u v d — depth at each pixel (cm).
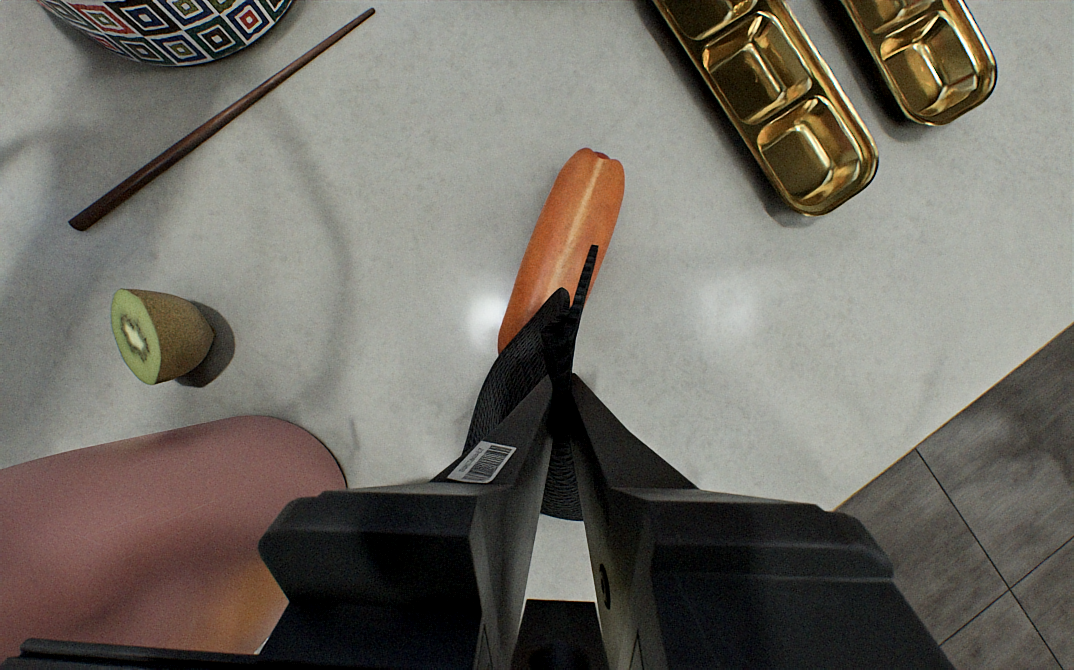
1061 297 27.4
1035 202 27.4
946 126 27.2
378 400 25.6
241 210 25.4
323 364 25.5
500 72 26.1
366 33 25.8
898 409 26.9
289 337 25.5
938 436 104.7
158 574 12.9
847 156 25.8
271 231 25.5
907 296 27.0
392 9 25.9
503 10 26.2
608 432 8.9
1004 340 27.2
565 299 16.6
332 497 5.2
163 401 25.1
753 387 26.5
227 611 14.8
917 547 104.2
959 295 27.1
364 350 25.6
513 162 26.1
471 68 26.0
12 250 24.9
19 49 25.0
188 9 21.6
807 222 26.8
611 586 7.4
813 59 24.9
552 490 17.2
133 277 25.1
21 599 10.1
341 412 25.5
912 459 104.4
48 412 24.9
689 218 26.5
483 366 25.9
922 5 26.0
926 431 26.9
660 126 26.5
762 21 25.4
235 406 25.3
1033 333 27.3
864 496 103.8
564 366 10.9
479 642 5.3
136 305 21.1
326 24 25.7
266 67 25.6
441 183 25.9
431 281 25.8
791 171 26.7
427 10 26.0
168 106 25.3
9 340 24.8
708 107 26.6
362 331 25.6
